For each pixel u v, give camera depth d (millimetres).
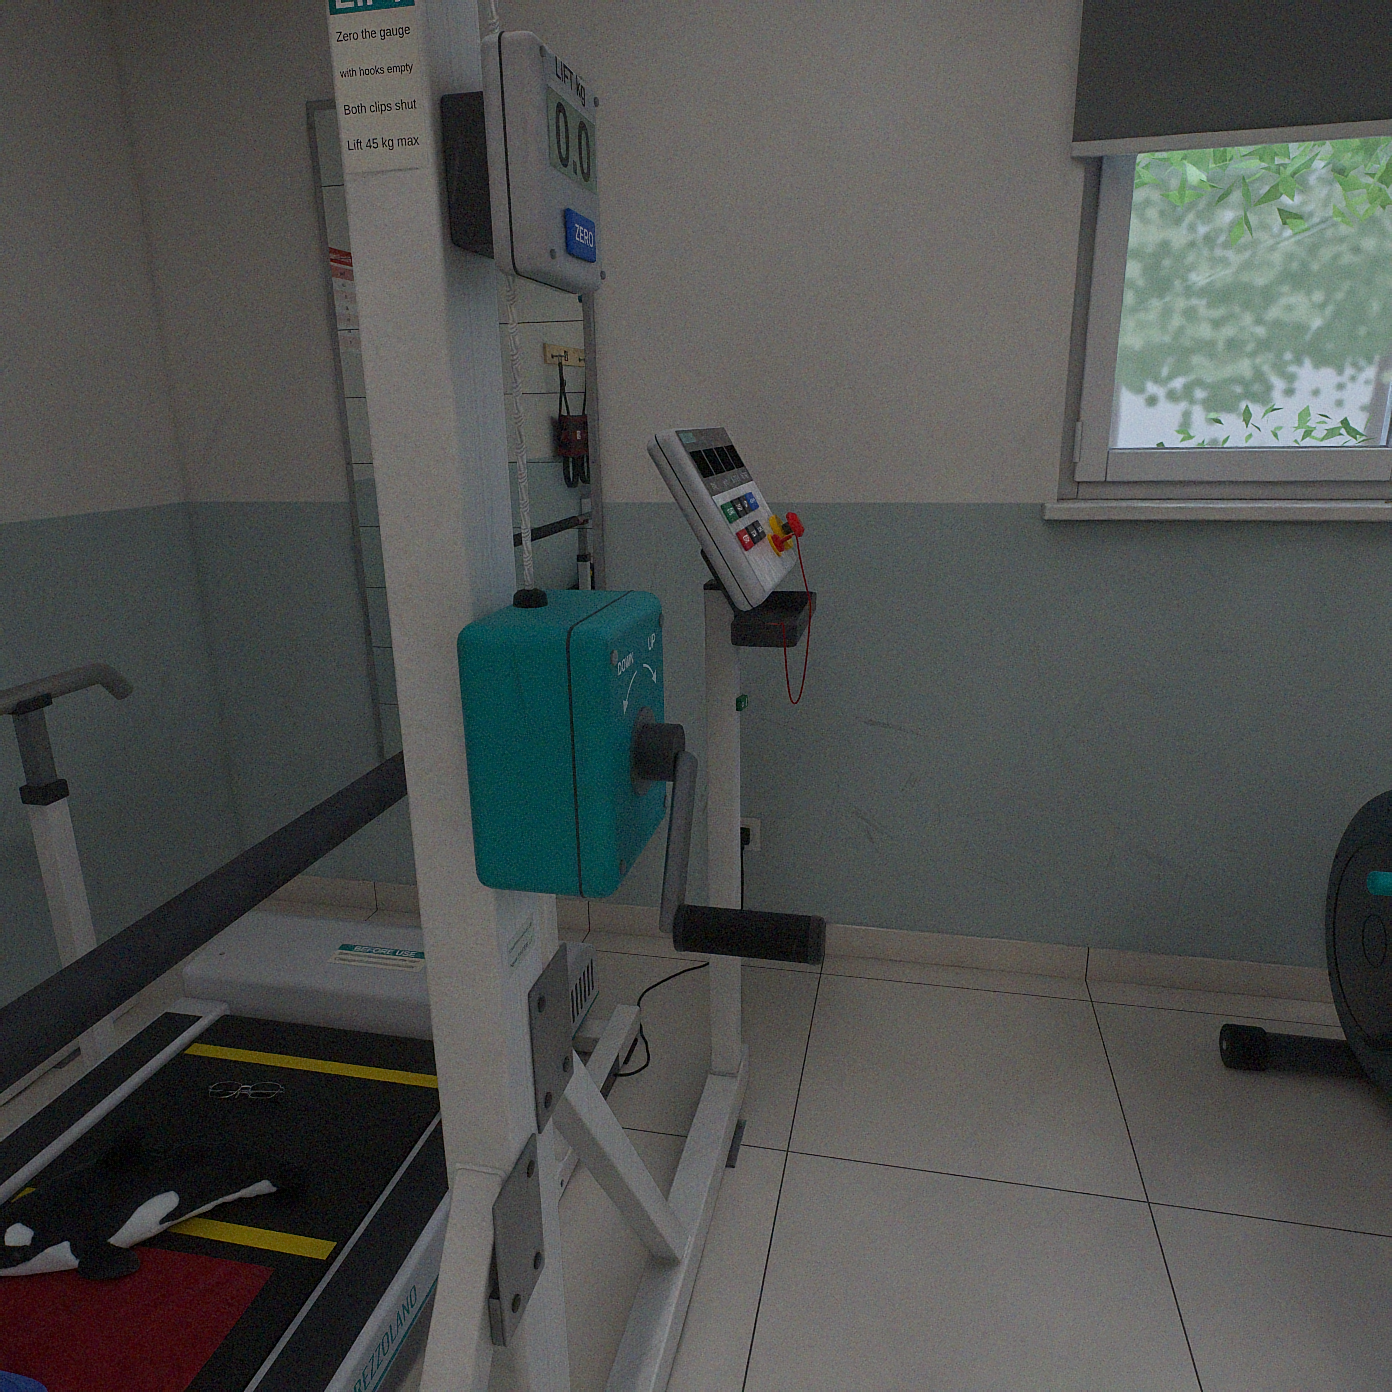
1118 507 1959
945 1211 1631
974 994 2237
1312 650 2000
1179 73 1769
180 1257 1366
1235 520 1922
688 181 2011
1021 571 2079
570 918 2546
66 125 2074
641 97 1986
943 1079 1954
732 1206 1649
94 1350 1231
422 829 693
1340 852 1913
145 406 2319
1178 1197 1652
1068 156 1856
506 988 726
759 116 1950
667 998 2242
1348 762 2043
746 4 1901
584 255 600
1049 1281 1496
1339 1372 1348
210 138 2199
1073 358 2024
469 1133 760
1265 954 2191
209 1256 1368
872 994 2244
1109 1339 1401
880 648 2189
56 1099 1676
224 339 2324
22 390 2001
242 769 2653
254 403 2352
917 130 1898
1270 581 1981
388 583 646
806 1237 1584
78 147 2105
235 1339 1243
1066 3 1791
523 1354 813
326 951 2002
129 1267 1331
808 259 2002
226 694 2598
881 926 2374
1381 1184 1672
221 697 2604
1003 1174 1708
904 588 2142
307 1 2074
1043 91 1836
